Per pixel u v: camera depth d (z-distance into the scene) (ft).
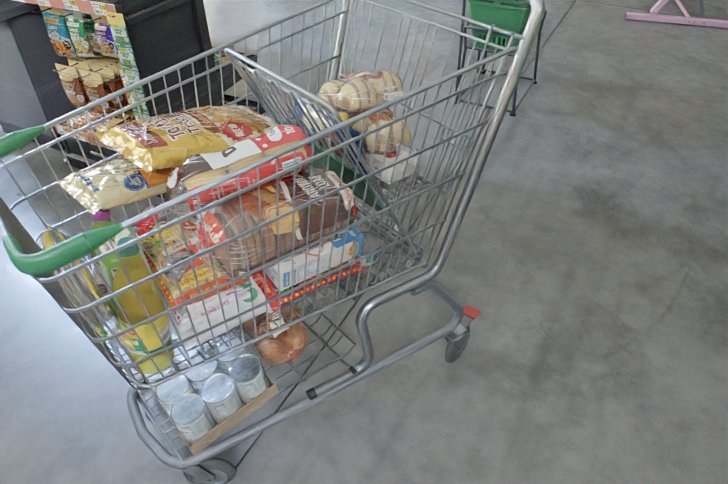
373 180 3.554
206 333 3.432
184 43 6.830
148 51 6.368
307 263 3.502
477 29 8.576
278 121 4.195
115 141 3.357
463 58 8.983
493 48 8.747
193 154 3.239
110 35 6.598
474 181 3.905
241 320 3.587
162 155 3.123
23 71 7.612
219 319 3.495
